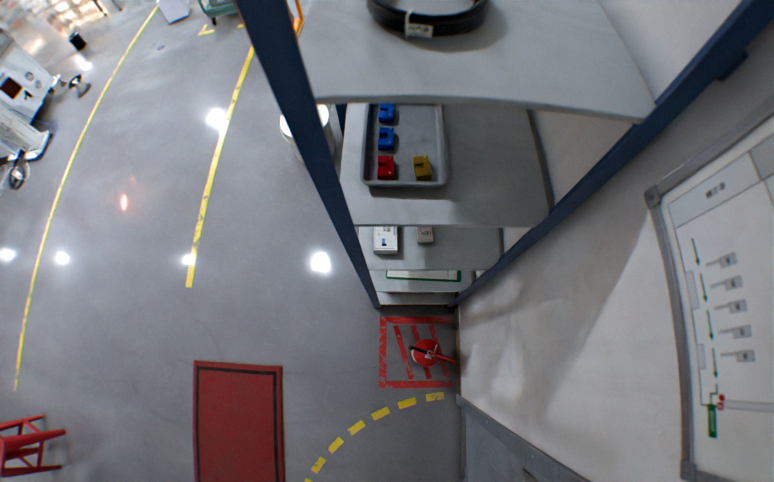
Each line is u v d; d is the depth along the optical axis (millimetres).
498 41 326
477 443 1219
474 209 627
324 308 1789
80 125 2337
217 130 2216
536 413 681
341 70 307
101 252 1895
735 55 181
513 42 326
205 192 2038
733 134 208
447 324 1759
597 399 451
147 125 2272
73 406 1520
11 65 1873
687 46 253
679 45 265
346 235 663
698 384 249
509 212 625
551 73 310
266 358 1692
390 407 1613
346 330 1749
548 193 673
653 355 337
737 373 202
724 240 232
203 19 2769
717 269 240
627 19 344
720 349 227
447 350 1712
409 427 1577
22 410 1462
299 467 1495
